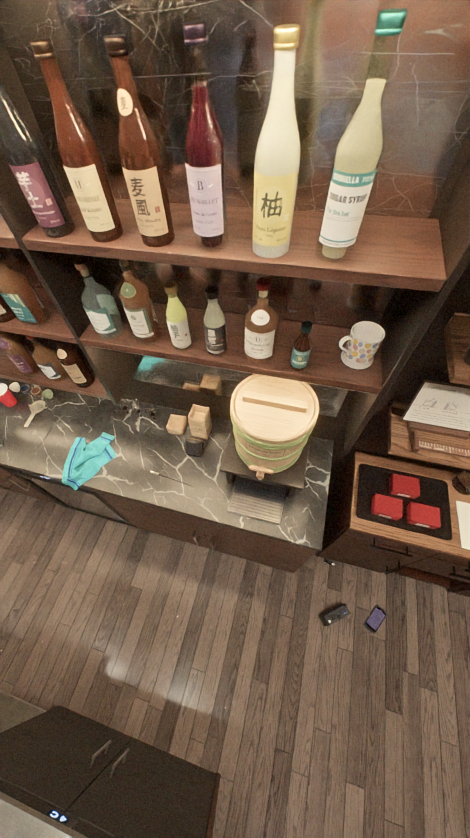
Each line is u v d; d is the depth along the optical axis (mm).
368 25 504
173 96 640
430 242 642
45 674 1869
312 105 596
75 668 1875
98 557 2202
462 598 1932
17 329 1089
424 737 1623
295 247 665
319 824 1492
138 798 1206
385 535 1365
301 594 2000
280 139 494
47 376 1344
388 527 1381
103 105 684
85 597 2074
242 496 1397
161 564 2151
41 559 2221
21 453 1616
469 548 1314
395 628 1874
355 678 1765
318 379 886
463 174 605
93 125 720
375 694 1724
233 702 1746
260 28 537
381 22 387
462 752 1586
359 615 1921
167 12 550
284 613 1952
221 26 547
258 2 515
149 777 1365
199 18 546
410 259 617
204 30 436
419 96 551
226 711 1728
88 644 1934
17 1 589
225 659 1850
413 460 1528
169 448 1573
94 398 1777
